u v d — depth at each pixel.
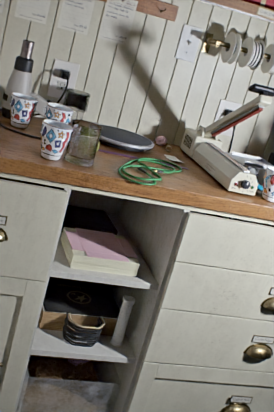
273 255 1.827
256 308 1.881
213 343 1.887
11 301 1.675
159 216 1.892
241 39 2.033
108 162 1.745
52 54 2.010
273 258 1.831
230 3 1.898
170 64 2.120
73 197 2.206
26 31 1.965
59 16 1.974
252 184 1.796
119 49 2.059
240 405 1.996
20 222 1.593
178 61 2.124
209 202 1.711
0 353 1.723
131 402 1.888
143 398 1.894
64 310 1.895
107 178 1.611
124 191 1.636
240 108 1.848
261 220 1.798
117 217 2.261
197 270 1.779
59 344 1.836
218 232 1.752
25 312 1.688
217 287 1.818
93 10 1.994
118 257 1.797
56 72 2.027
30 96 1.867
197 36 2.103
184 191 1.680
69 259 1.769
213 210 1.746
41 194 1.581
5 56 1.976
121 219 2.240
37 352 1.782
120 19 2.008
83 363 2.134
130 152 1.934
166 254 1.790
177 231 1.742
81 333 1.840
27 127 1.878
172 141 2.222
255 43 2.065
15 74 1.881
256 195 1.849
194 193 1.690
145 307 1.876
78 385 2.024
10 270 1.634
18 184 1.557
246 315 1.880
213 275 1.799
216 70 2.169
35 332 1.741
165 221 1.839
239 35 2.049
